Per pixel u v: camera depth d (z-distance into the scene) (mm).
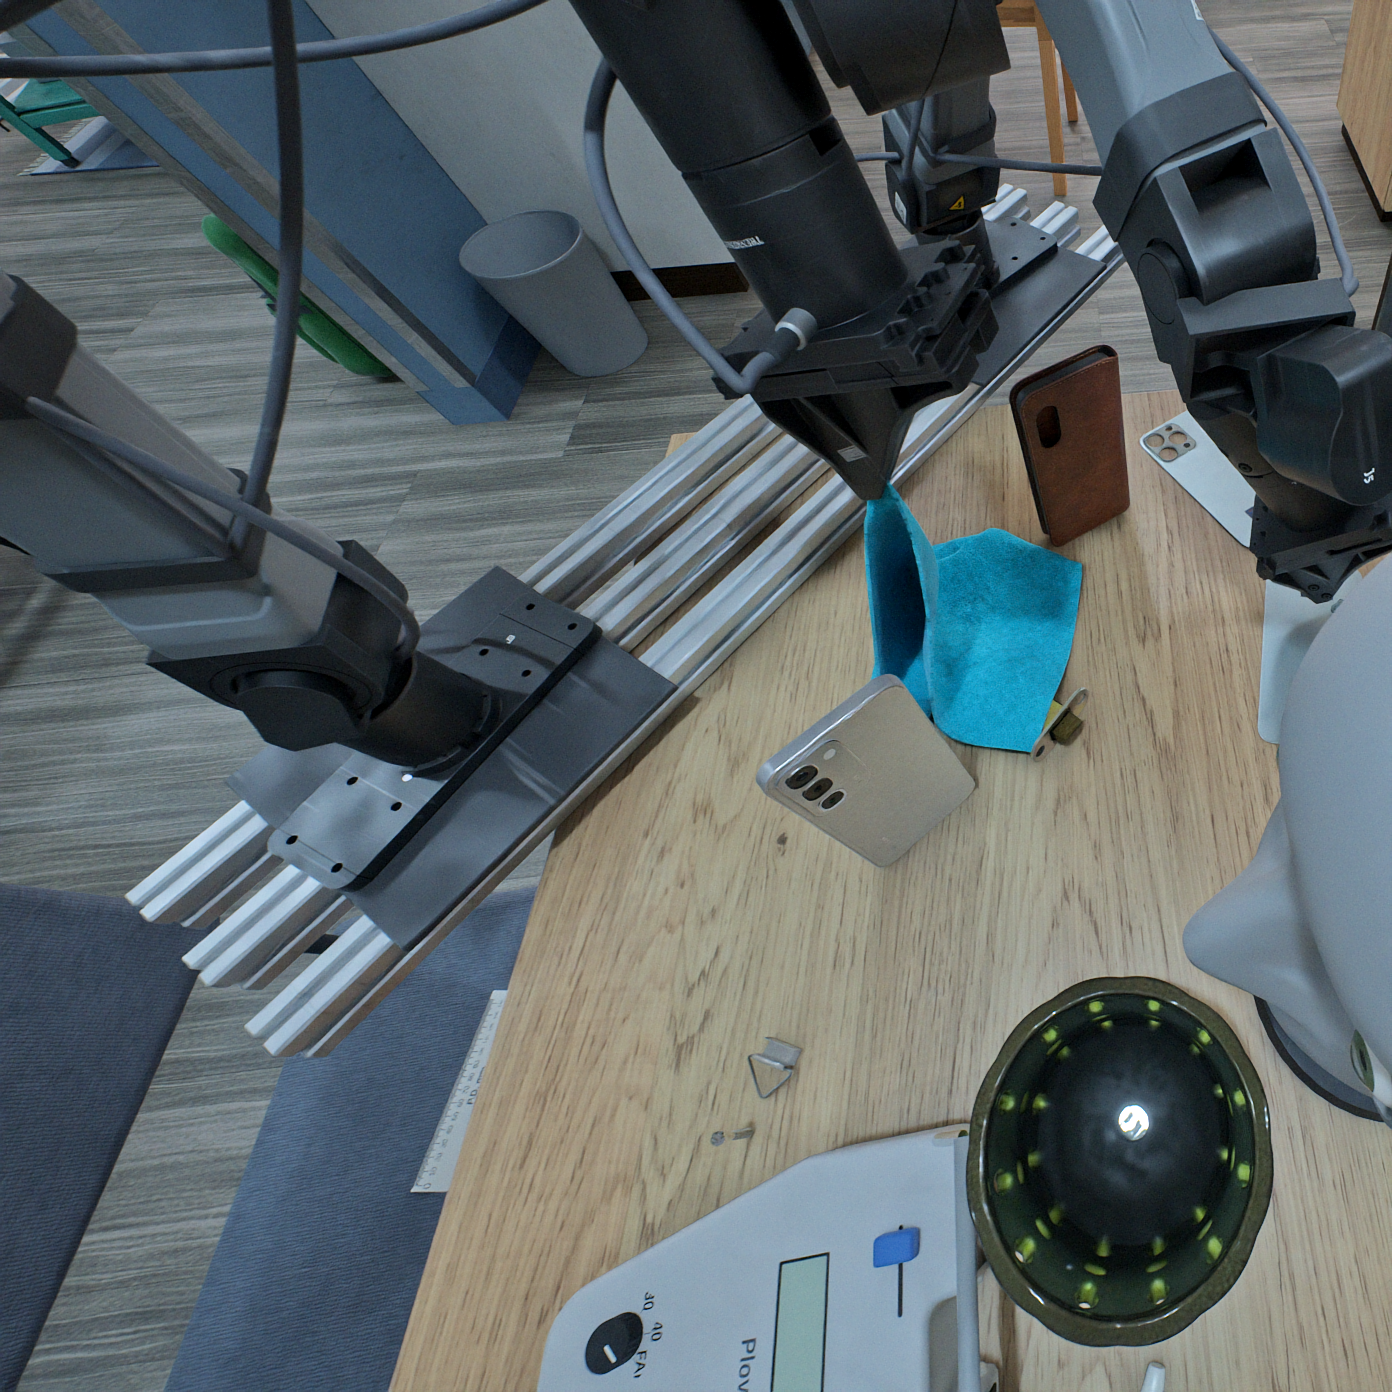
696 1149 401
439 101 1535
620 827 489
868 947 450
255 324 1932
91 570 296
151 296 1995
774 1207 343
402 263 1523
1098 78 320
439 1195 625
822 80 2539
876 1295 327
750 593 543
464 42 1458
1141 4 301
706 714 528
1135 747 512
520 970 446
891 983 440
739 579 550
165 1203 1011
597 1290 329
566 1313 325
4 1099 516
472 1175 396
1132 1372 355
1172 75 308
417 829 451
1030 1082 343
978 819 489
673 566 555
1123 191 331
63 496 273
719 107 227
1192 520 610
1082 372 476
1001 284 695
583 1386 313
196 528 295
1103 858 475
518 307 1631
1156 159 309
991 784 500
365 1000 429
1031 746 496
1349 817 118
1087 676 540
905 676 504
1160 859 474
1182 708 526
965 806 493
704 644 525
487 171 1654
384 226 1492
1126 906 460
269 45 1313
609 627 530
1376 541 438
